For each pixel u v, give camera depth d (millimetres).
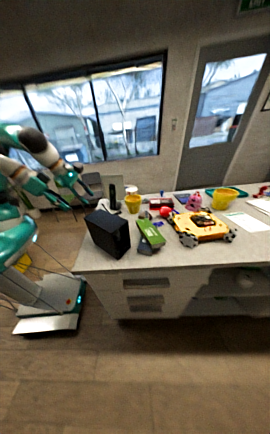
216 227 467
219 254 419
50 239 2032
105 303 703
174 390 712
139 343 891
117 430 634
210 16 1286
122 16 1290
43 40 1389
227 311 902
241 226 517
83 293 1145
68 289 1070
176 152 2108
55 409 706
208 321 947
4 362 891
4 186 598
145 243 465
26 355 908
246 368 746
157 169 2293
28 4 1250
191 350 833
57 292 1059
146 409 673
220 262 394
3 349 951
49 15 1289
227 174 2332
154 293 600
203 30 1340
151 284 476
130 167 2274
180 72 1533
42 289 1098
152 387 730
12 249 553
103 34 1361
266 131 1911
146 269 419
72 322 931
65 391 754
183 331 916
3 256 519
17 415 705
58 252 1759
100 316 1056
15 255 563
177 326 944
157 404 682
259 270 754
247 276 672
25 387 785
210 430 607
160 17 1292
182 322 960
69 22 1314
